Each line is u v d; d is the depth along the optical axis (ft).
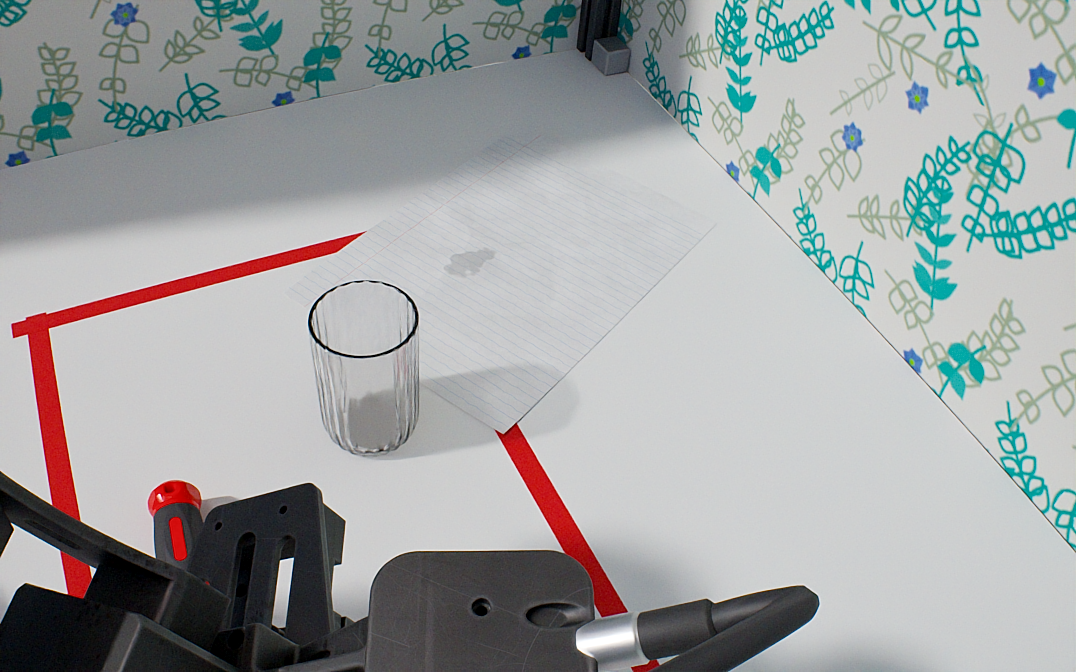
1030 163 1.904
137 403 2.145
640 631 0.635
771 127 2.664
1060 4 1.726
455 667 0.637
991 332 2.125
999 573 1.984
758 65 2.639
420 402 2.212
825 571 1.969
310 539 0.900
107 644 0.615
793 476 2.137
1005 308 2.069
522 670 0.636
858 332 2.473
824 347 2.426
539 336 2.380
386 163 2.823
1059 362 1.964
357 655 0.652
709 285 2.555
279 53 2.875
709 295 2.528
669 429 2.208
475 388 2.249
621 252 2.618
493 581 0.678
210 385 2.199
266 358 2.269
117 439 2.071
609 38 3.251
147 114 2.808
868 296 2.485
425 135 2.933
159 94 2.783
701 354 2.379
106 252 2.482
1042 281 1.955
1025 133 1.895
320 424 2.146
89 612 0.640
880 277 2.424
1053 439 2.027
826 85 2.413
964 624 1.894
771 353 2.398
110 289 2.389
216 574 0.924
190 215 2.606
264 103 2.967
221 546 0.944
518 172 2.832
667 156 2.947
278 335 2.323
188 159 2.779
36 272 2.412
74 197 2.629
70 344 2.251
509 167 2.846
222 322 2.339
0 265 2.420
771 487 2.113
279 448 2.092
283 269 2.483
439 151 2.881
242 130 2.894
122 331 2.293
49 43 2.521
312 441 2.112
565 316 2.434
